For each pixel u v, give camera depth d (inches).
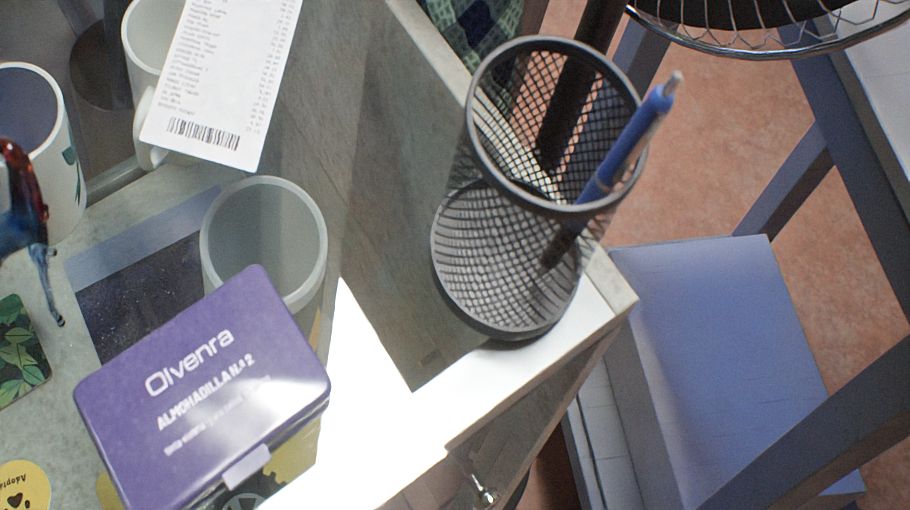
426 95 21.24
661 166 66.40
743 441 43.46
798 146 47.49
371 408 33.20
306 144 29.67
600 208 13.86
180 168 37.55
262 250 23.36
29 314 34.36
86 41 46.85
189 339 16.00
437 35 20.86
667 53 71.20
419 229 24.38
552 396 21.39
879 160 24.82
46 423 32.49
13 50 68.88
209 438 15.21
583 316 17.80
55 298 34.69
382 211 26.16
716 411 44.08
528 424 23.07
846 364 59.92
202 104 19.25
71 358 33.63
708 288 47.07
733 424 43.82
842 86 26.14
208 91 19.41
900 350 24.58
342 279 31.61
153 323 34.27
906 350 24.38
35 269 35.21
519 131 67.35
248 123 19.08
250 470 15.04
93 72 48.66
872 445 26.68
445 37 21.56
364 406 33.22
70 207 26.49
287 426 15.44
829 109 26.66
